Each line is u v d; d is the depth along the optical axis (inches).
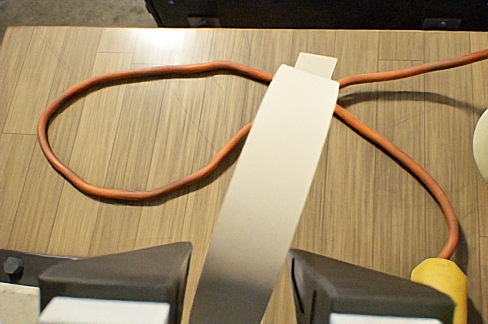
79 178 16.67
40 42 19.39
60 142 17.62
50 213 16.69
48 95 18.43
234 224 4.55
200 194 16.03
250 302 4.74
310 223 15.09
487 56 13.75
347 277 4.09
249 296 4.71
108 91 18.05
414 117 15.75
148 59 18.26
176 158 16.64
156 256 4.51
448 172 14.95
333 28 25.60
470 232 14.23
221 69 17.59
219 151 16.47
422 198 14.80
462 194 14.65
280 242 4.51
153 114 17.40
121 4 65.97
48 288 3.42
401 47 16.70
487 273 13.76
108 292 3.44
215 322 5.09
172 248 5.13
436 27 24.17
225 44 17.94
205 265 4.69
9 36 19.78
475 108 15.51
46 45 19.29
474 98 15.64
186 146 16.74
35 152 17.64
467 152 15.07
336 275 4.15
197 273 15.13
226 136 16.62
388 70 16.48
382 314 3.53
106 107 17.82
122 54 18.53
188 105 17.29
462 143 15.19
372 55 16.78
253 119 16.68
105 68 18.43
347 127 16.01
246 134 16.11
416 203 14.78
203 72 17.67
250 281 4.64
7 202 17.11
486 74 15.85
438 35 16.63
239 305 4.80
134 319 3.23
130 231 15.98
